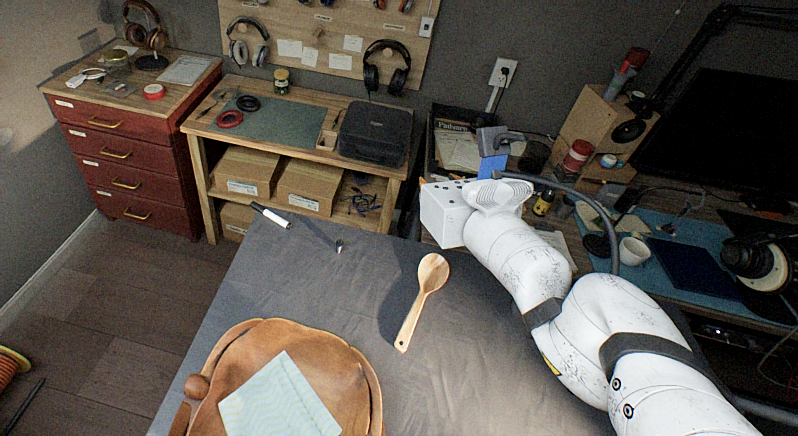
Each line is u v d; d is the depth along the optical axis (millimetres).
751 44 1218
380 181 1759
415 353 803
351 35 1467
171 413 695
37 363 1411
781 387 1549
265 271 926
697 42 1245
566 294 399
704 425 221
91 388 1361
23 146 1418
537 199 1255
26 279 1547
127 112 1390
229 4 1510
